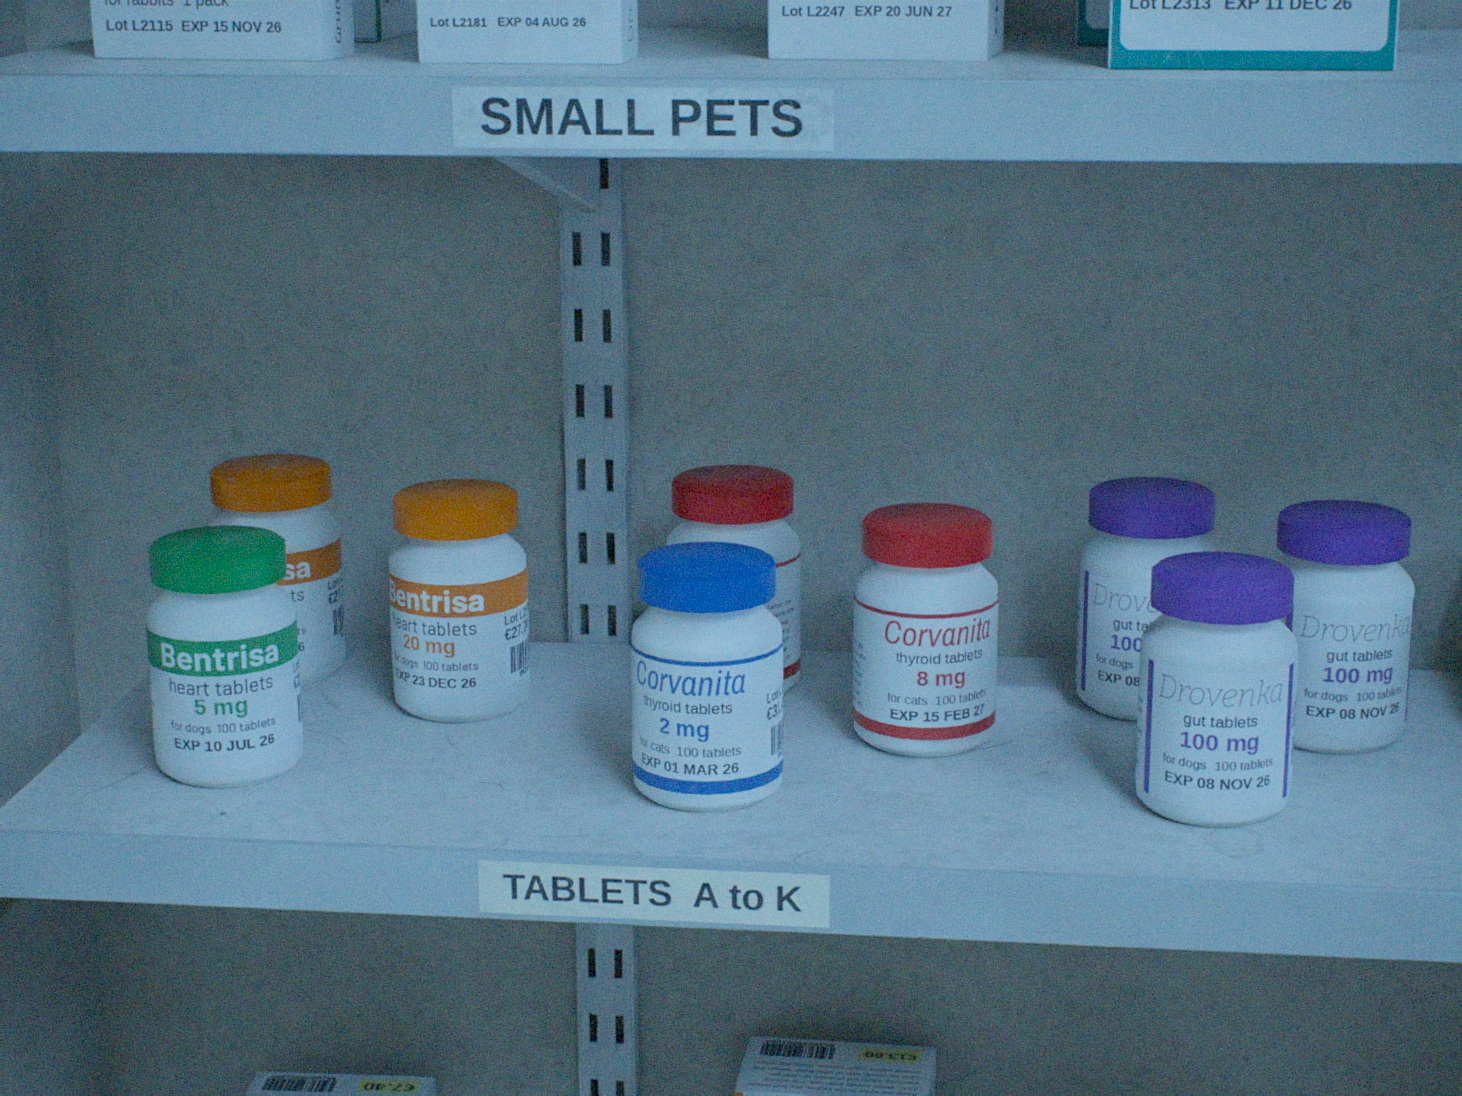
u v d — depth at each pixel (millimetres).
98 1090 1190
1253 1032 1125
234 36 876
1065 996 1131
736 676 891
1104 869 855
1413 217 1025
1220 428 1057
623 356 1068
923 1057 1109
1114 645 990
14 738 1082
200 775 928
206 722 922
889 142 791
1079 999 1131
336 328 1093
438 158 1068
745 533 1007
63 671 1134
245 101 812
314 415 1104
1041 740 978
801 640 1104
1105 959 1125
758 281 1065
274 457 1060
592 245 1057
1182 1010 1126
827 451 1080
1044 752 966
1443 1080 1120
